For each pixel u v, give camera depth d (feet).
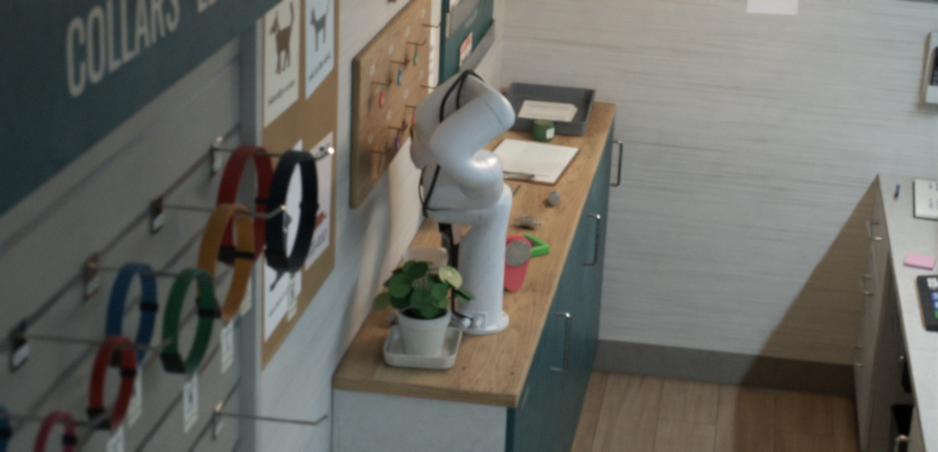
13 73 4.566
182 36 5.916
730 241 16.672
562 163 14.361
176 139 6.711
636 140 16.393
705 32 16.006
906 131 16.202
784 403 16.829
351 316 10.624
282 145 8.330
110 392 6.247
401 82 11.195
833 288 16.767
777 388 17.133
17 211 5.268
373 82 10.283
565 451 14.328
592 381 16.933
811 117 16.213
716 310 16.918
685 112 16.272
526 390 10.754
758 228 16.610
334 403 10.308
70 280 5.750
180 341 7.011
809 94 16.141
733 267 16.759
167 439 6.967
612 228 16.702
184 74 5.977
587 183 13.968
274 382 8.894
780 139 16.303
